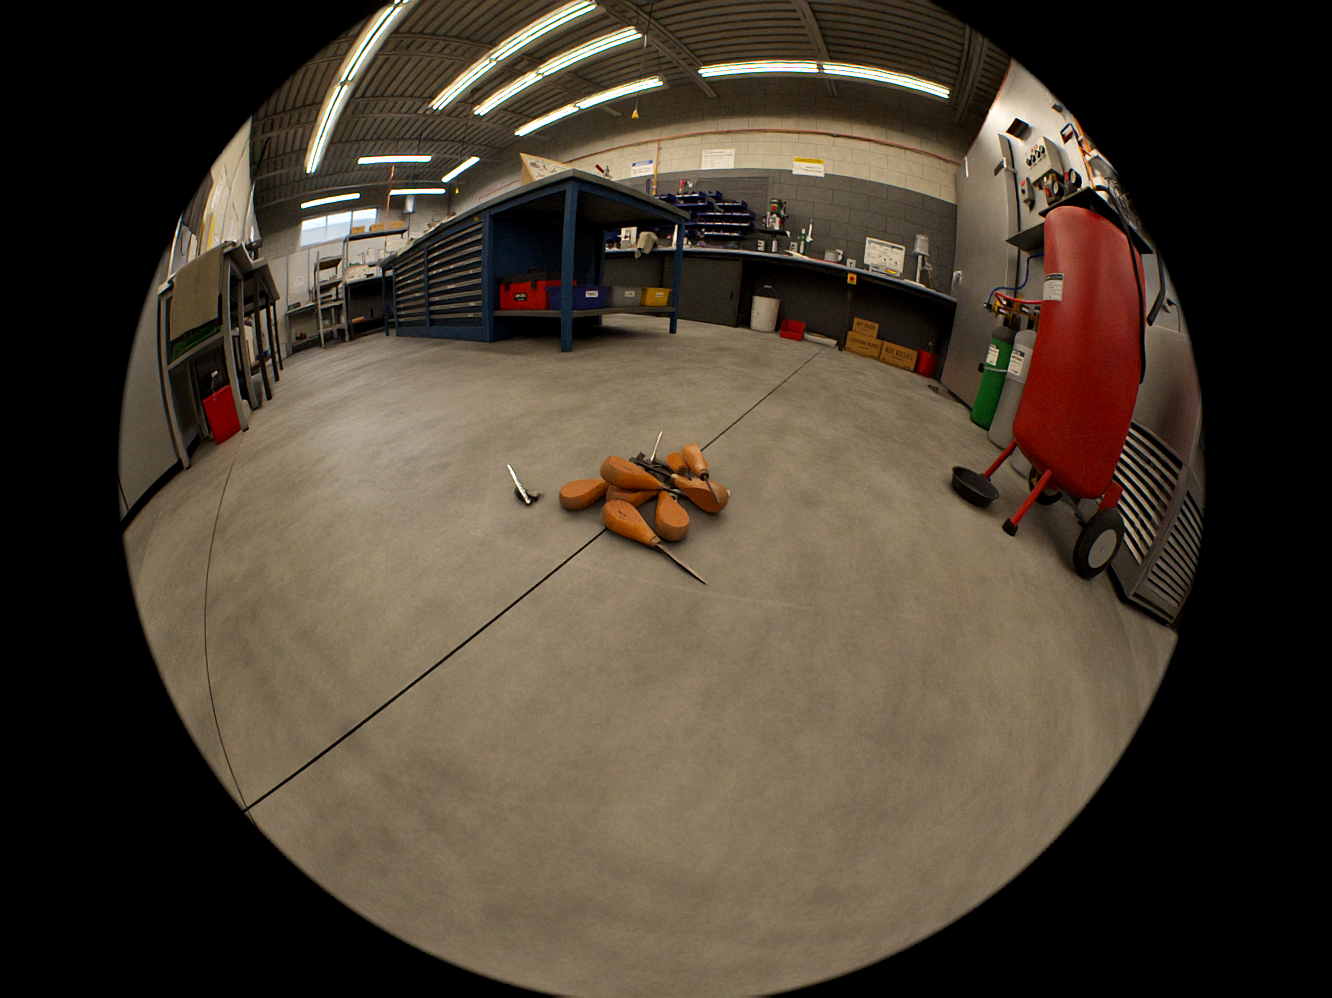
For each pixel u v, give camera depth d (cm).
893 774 16.5
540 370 122.0
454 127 265.2
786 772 19.2
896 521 51.8
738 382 122.7
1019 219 71.7
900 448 82.4
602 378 114.2
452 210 540.7
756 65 133.1
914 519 52.4
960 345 181.0
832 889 7.5
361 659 22.3
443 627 29.2
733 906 7.9
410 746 16.7
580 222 200.8
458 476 55.1
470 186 483.8
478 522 45.1
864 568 41.7
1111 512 23.4
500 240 160.8
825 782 17.7
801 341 292.9
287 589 24.8
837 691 26.0
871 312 284.4
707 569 41.4
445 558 38.0
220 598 15.3
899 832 10.6
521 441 68.7
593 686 26.7
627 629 32.9
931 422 112.3
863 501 57.1
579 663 28.7
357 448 61.0
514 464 60.2
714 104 240.5
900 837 10.1
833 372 169.4
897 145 171.1
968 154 106.6
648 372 125.1
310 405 89.4
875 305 278.7
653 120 284.2
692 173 307.5
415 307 232.9
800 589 38.7
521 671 26.9
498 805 14.7
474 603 32.9
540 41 91.2
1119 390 17.8
